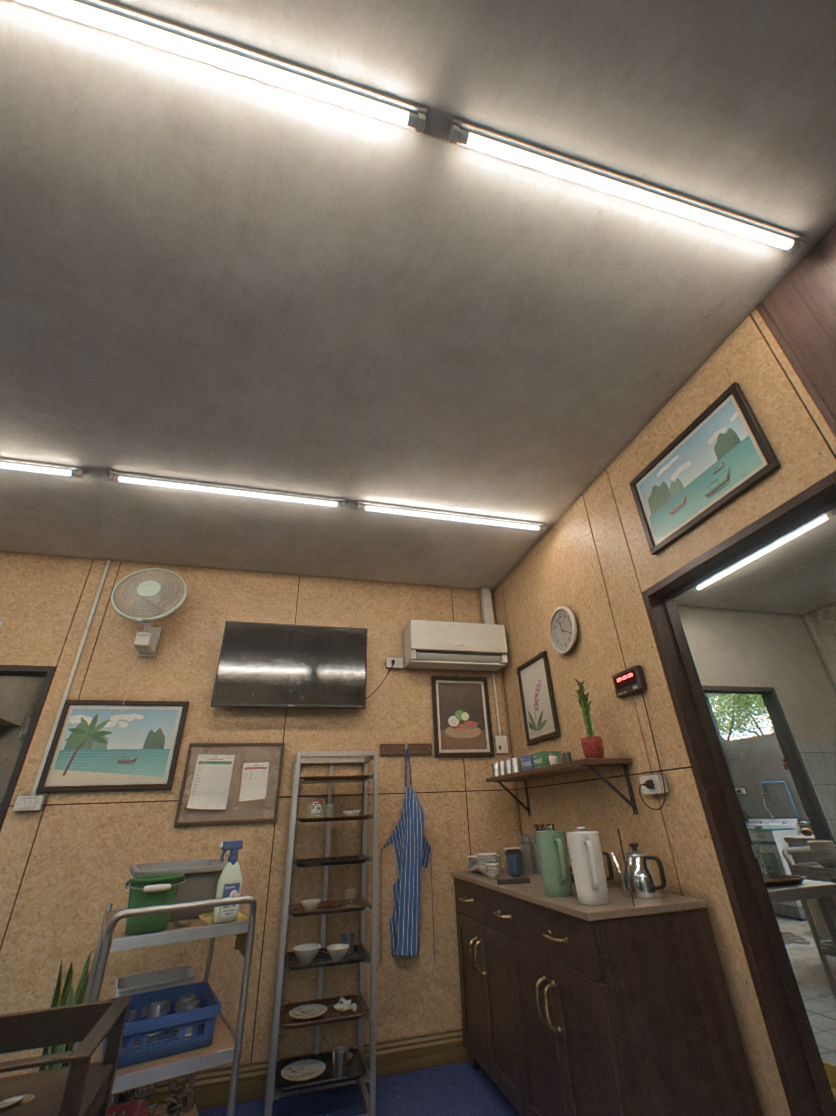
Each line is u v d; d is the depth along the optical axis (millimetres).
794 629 4706
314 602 3528
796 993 1542
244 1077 2268
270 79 1153
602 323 1819
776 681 4324
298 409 2141
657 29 1134
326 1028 2435
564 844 2013
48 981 2261
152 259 1550
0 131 1252
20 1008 2197
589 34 1137
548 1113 1745
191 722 2940
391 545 3253
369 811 2960
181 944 2444
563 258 1598
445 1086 2291
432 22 1110
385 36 1127
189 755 2838
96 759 2717
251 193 1398
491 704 3506
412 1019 2539
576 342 1889
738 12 1115
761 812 6051
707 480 1917
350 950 2458
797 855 4121
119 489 2598
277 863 2712
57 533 2959
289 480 2587
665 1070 1463
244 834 2737
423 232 1510
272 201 1418
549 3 1090
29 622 2972
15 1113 1160
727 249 1593
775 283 1705
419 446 2388
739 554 1839
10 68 1149
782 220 1520
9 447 2281
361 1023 2451
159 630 3139
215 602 3336
